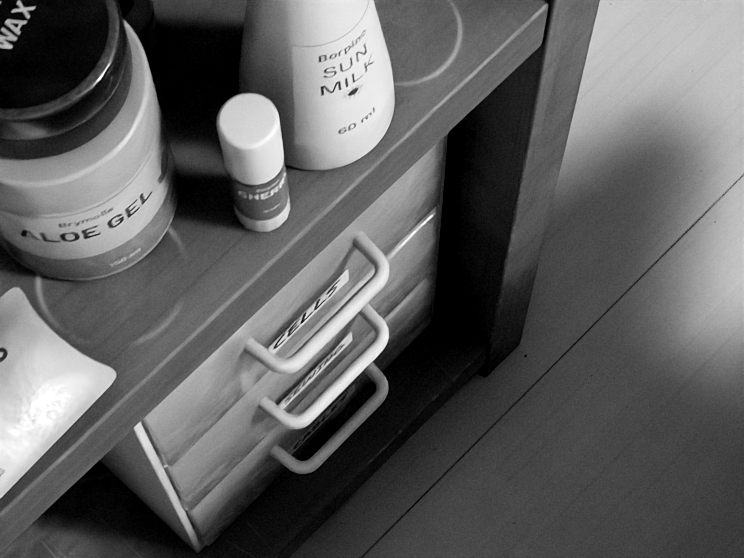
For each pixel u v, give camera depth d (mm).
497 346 980
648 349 1028
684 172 1065
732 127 1074
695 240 1050
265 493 943
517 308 945
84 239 539
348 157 580
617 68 1089
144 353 566
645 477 1003
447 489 1003
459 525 996
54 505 942
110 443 580
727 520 994
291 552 955
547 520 996
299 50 519
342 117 555
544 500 1000
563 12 620
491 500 1000
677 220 1055
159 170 542
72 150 500
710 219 1054
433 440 1012
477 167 777
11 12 483
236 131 516
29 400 546
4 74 477
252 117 517
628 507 997
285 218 578
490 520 996
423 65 598
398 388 961
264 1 506
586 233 1053
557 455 1008
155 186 544
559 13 617
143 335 568
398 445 971
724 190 1060
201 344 579
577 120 1077
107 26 481
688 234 1052
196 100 595
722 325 1032
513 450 1010
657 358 1026
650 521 995
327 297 766
